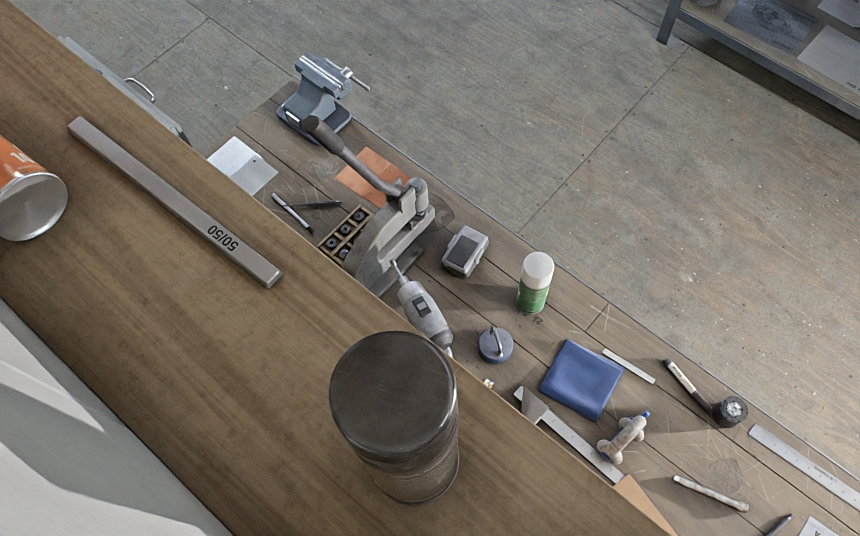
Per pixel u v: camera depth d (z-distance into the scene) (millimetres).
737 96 2958
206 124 2967
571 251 2677
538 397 1553
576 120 2928
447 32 3144
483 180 2818
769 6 2887
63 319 586
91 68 698
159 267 604
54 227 623
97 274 603
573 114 2941
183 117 2985
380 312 582
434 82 3029
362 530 512
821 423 2385
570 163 2841
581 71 3034
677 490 1465
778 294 2583
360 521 514
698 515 1443
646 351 1591
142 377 564
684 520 1440
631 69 3032
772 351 2494
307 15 3207
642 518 510
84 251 613
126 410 553
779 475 1472
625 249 2675
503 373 1578
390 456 344
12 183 566
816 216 2713
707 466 1483
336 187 1792
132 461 453
